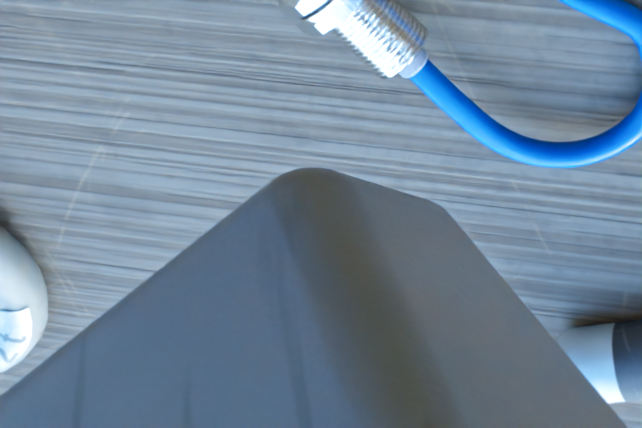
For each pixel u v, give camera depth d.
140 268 0.311
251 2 0.258
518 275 0.287
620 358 0.277
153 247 0.306
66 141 0.291
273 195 0.096
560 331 0.295
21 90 0.285
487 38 0.251
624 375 0.277
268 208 0.095
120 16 0.267
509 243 0.282
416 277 0.091
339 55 0.261
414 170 0.275
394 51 0.240
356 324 0.083
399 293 0.087
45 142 0.293
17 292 0.307
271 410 0.084
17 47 0.278
